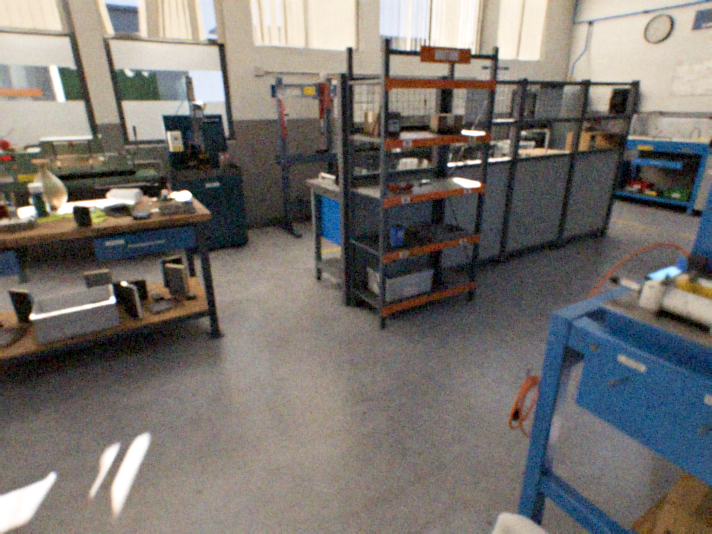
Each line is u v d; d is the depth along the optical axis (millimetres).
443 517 1634
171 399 2292
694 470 955
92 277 2822
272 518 1636
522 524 1080
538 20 6754
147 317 2701
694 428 938
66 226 2320
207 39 4518
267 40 4780
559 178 4231
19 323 2644
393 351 2710
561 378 1229
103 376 2490
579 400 1171
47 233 2199
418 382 2411
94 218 2467
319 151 5082
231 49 4574
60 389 2383
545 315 3148
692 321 1022
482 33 6294
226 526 1608
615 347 1053
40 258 4266
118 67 4221
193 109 4209
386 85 2401
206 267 2713
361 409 2204
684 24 5865
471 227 3796
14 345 2406
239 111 4807
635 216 5758
